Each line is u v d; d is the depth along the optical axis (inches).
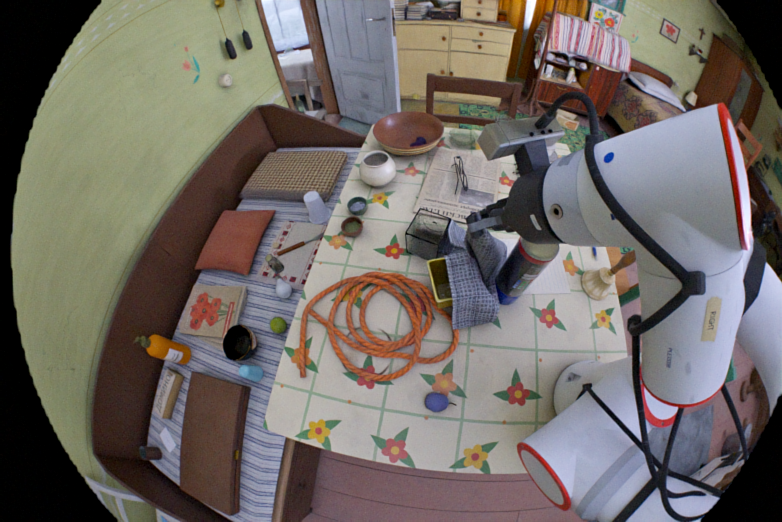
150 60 19.38
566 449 8.17
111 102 15.92
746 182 2.44
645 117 63.19
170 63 23.29
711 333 3.10
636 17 52.52
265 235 39.71
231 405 23.70
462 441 14.80
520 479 32.32
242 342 29.55
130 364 22.26
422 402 16.40
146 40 16.66
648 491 4.21
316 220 40.92
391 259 22.76
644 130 3.99
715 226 2.65
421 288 20.74
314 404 16.34
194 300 32.19
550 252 13.94
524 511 28.68
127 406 19.69
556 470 7.55
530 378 16.82
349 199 26.94
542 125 7.87
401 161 30.10
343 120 90.80
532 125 8.14
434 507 30.80
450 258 18.28
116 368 19.52
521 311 19.70
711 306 3.07
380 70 65.13
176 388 25.08
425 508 30.76
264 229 38.67
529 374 16.99
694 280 3.14
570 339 18.12
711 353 3.12
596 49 61.49
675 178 3.18
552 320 19.10
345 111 89.08
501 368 17.40
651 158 3.65
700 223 2.96
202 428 21.67
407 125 32.83
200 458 19.45
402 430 15.39
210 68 31.76
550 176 6.83
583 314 19.15
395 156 30.69
